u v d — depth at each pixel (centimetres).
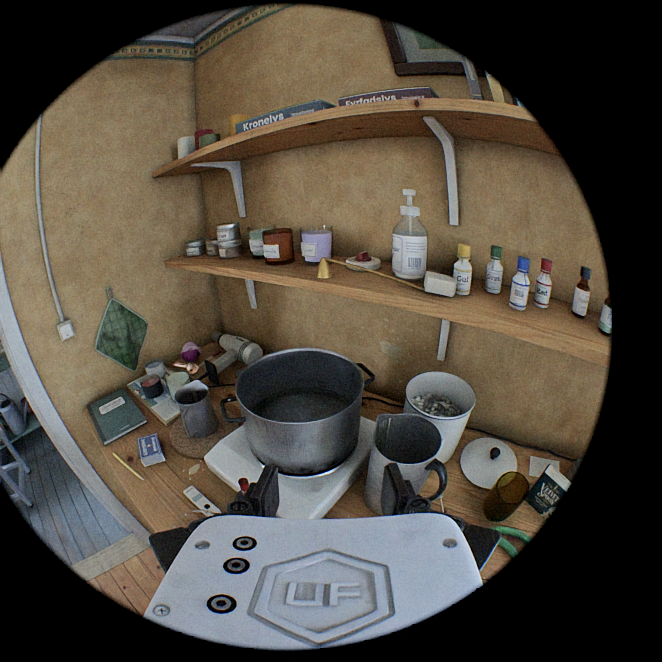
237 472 50.1
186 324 104.0
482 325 34.3
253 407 58.9
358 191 59.1
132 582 81.0
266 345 102.3
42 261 59.0
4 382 154.2
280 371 61.6
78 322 72.5
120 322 81.5
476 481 42.9
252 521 9.1
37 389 62.5
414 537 7.1
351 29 37.2
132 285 84.5
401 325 65.3
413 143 45.9
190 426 63.3
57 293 65.2
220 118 74.9
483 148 36.7
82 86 45.7
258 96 62.9
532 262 39.0
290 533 8.3
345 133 47.3
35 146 43.8
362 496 47.7
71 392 73.3
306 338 87.9
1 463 128.4
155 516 44.4
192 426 63.1
